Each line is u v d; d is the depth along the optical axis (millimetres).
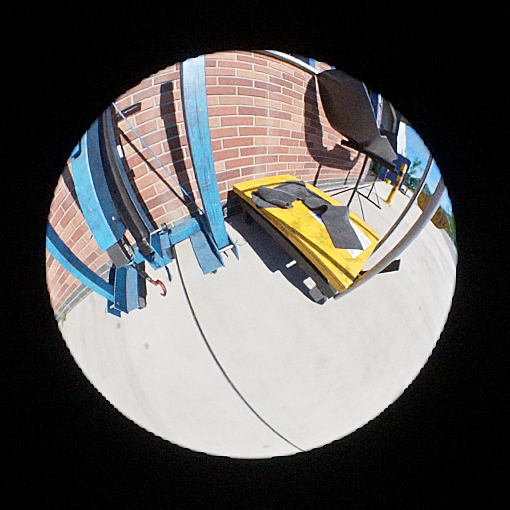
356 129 418
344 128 499
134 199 377
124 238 264
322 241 444
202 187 353
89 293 524
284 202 538
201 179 332
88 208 126
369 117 238
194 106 150
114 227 212
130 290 495
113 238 206
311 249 422
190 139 224
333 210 487
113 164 194
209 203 409
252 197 627
